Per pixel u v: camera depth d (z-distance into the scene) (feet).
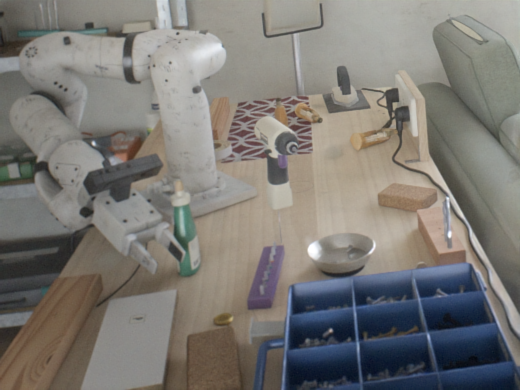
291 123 6.655
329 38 9.529
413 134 5.478
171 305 3.523
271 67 9.456
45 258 8.462
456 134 5.912
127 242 3.662
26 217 9.189
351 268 3.784
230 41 9.337
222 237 4.387
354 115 6.791
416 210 4.556
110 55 4.889
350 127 6.429
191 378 2.896
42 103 4.700
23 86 9.004
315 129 6.440
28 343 3.197
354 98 7.106
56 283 3.738
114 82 9.170
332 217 4.574
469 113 6.502
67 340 3.269
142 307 3.519
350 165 5.480
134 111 9.250
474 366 2.929
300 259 4.045
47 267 8.231
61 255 8.519
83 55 4.945
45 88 4.956
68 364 3.181
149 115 8.148
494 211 4.549
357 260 3.771
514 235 4.172
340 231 4.367
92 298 3.655
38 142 4.468
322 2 9.461
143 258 3.635
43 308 3.493
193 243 3.934
